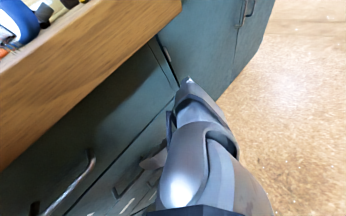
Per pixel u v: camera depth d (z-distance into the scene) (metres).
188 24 0.333
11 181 0.135
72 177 0.192
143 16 0.106
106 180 0.260
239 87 0.971
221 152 0.058
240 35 0.602
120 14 0.093
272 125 0.745
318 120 0.675
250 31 0.665
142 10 0.103
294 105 0.758
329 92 0.726
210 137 0.097
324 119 0.667
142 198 0.505
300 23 1.087
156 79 0.210
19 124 0.085
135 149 0.277
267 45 1.093
